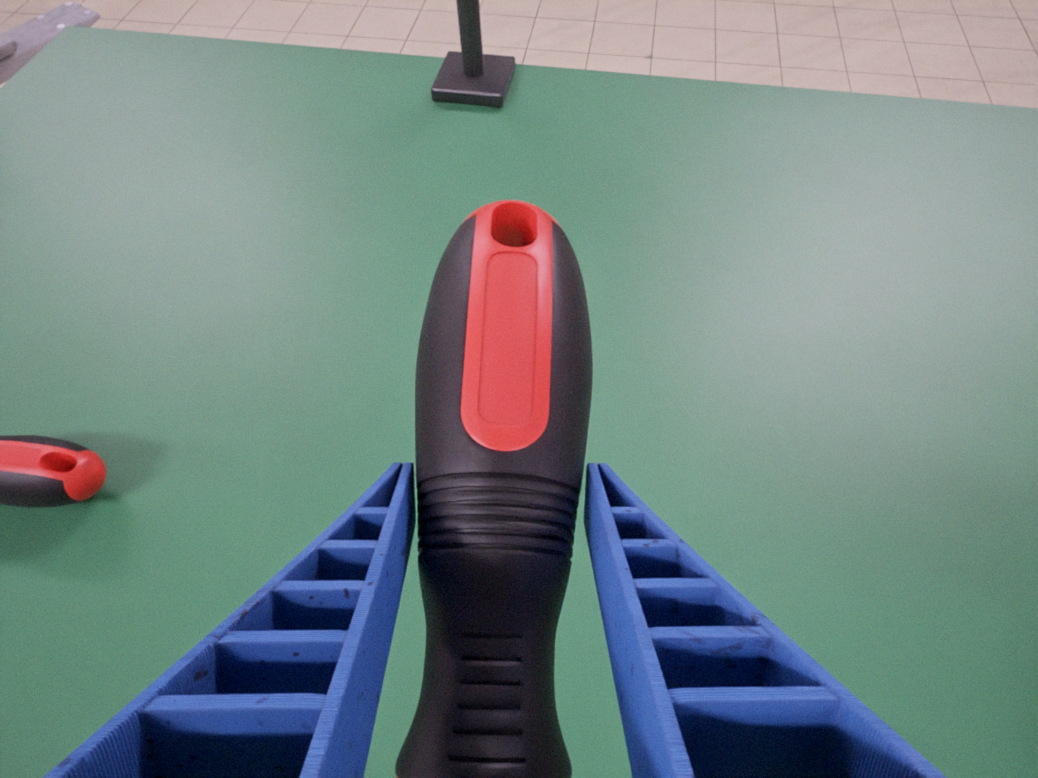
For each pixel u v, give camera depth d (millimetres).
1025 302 420
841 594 318
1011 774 275
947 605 314
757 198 478
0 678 300
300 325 415
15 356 404
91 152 515
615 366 395
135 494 351
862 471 354
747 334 408
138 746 71
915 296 424
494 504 114
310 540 336
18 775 279
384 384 389
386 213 473
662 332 409
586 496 132
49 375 395
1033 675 297
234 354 403
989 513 340
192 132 528
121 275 441
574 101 547
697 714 74
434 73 572
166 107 548
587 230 461
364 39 1950
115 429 374
